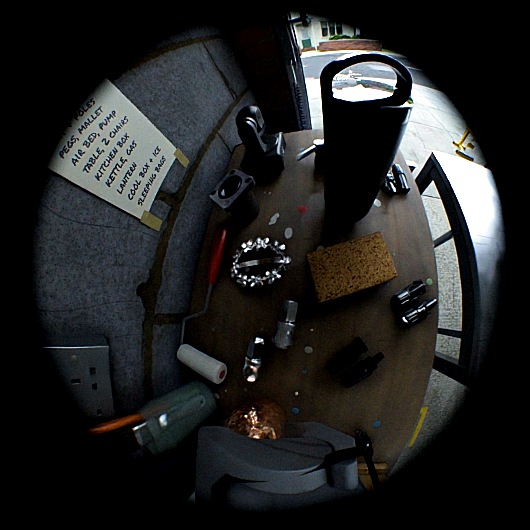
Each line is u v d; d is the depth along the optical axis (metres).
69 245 0.070
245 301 0.218
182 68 0.122
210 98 0.220
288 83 0.354
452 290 0.579
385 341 0.135
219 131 0.283
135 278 0.159
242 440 0.050
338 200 0.147
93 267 0.100
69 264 0.071
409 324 0.116
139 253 0.163
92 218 0.093
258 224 0.245
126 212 0.136
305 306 0.186
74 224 0.073
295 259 0.207
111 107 0.064
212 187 0.302
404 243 0.152
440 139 0.742
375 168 0.086
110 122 0.074
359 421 0.113
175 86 0.133
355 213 0.153
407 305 0.134
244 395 0.178
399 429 0.083
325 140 0.099
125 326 0.138
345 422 0.120
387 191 0.176
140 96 0.092
